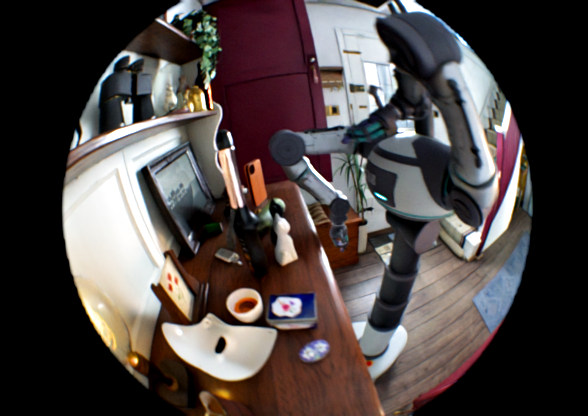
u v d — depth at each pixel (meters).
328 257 1.695
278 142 0.470
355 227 1.599
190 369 0.214
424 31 0.084
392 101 0.315
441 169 0.252
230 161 0.308
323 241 1.611
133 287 0.276
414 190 0.309
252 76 1.042
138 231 0.346
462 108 0.125
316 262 0.452
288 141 0.470
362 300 1.400
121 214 0.292
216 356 0.230
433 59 0.105
